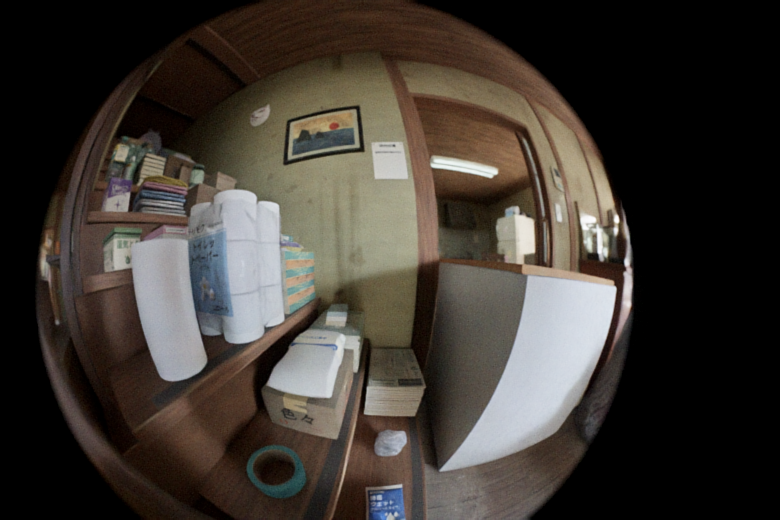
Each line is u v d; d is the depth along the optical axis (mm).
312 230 772
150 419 96
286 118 674
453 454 320
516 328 232
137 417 84
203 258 318
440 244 3778
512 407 243
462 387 429
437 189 2996
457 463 320
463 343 489
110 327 151
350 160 664
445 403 526
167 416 123
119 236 172
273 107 669
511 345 240
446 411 495
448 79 395
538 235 559
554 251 471
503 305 289
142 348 229
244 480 164
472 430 289
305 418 288
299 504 136
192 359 214
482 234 3392
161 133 686
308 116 631
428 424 610
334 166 687
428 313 767
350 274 769
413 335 805
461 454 310
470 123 909
